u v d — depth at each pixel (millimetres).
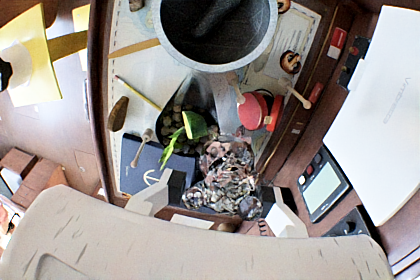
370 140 177
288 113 380
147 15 272
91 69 297
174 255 63
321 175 290
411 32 108
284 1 247
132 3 243
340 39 273
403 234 115
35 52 402
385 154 150
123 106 331
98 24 265
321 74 328
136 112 378
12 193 1430
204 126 195
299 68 313
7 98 1167
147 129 389
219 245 70
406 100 127
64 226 60
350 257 62
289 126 398
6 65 314
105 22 272
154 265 58
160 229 73
